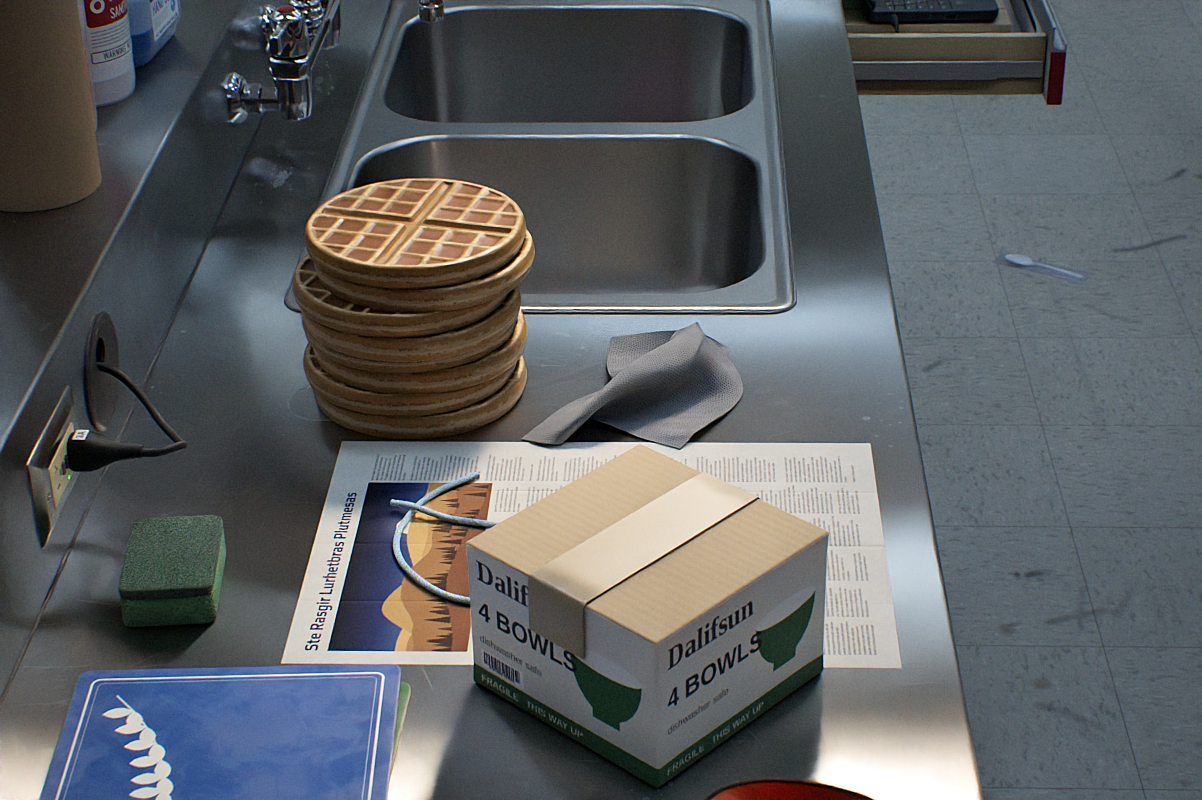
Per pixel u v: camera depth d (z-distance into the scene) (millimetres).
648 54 2671
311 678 1466
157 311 1893
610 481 1482
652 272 2357
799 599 1426
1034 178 4437
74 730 1422
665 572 1386
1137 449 3506
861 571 1584
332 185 2189
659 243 2344
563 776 1388
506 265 1743
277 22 2139
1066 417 3598
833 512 1653
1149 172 4454
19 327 1618
